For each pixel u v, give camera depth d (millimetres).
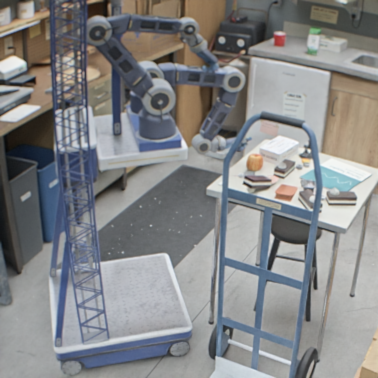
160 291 2750
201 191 3825
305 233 2723
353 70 3366
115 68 1800
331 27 3767
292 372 2473
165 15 3351
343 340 2882
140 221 3507
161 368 2646
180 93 3933
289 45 3675
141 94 1899
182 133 4151
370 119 3582
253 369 2573
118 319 2586
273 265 3088
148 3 3579
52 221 3229
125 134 2140
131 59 1795
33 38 3094
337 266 3326
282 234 2697
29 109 2605
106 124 2210
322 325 2609
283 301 3058
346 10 3633
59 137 1975
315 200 1916
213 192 2368
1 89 2678
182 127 4117
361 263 3371
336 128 3720
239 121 4155
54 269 2745
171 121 2001
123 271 2841
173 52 3623
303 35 3883
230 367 2608
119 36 1850
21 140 3240
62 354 2435
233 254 3326
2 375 2520
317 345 2694
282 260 3322
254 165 2483
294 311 3008
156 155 2042
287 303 3049
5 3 2759
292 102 3677
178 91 3927
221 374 2642
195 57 3854
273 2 3693
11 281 3012
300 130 3791
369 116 3571
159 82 1927
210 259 3274
